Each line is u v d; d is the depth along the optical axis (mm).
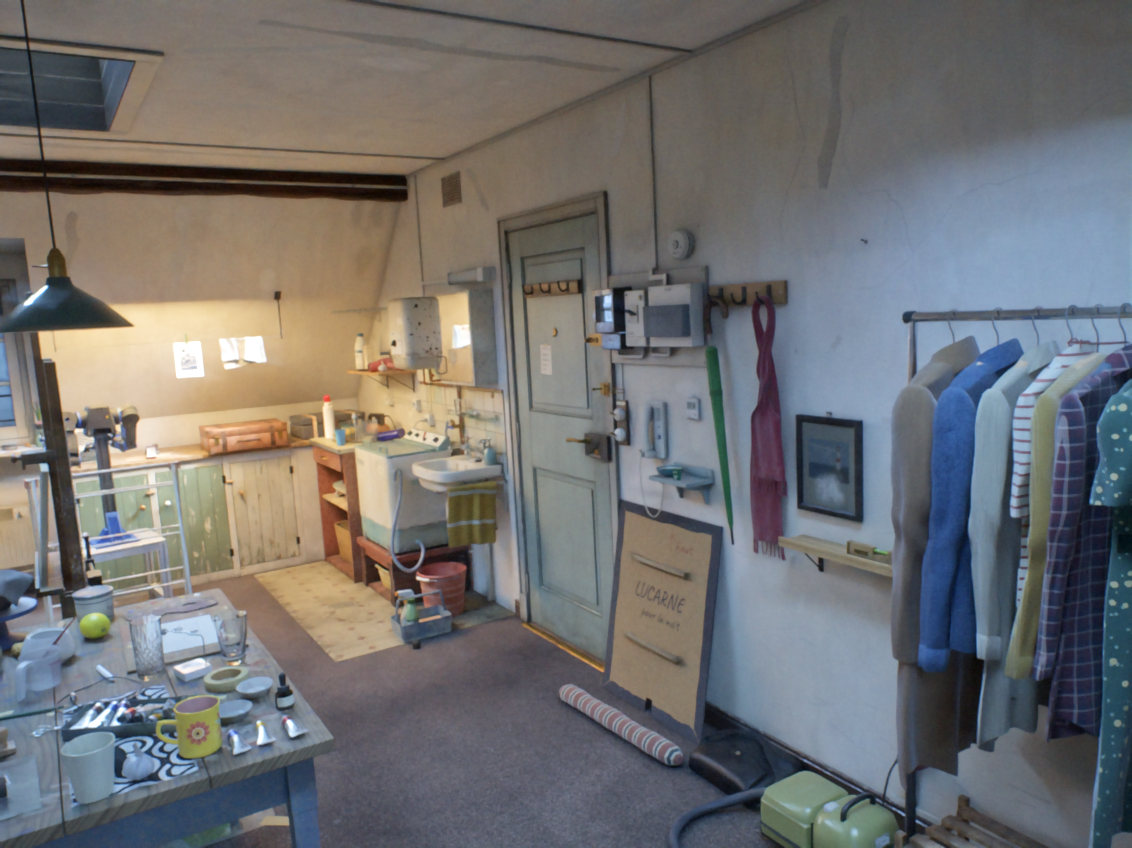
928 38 2219
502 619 4573
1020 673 1728
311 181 4928
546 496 4222
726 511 3019
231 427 5491
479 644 4241
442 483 4438
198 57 2759
